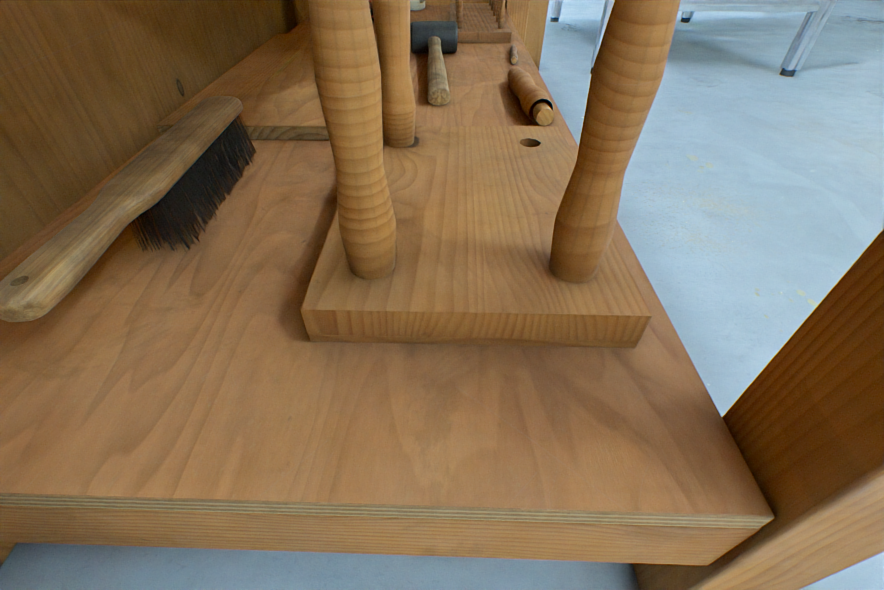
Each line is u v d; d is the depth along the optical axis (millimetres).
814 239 710
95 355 281
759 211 775
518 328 272
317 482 218
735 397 484
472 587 351
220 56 906
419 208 354
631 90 200
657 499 211
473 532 231
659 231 729
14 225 479
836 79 1346
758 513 206
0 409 251
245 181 456
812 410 188
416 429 240
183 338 291
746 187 840
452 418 245
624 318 263
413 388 260
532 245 315
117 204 295
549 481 218
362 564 363
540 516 213
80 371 271
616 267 296
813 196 813
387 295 276
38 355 281
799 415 195
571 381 263
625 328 269
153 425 243
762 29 1879
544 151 435
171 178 337
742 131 1045
